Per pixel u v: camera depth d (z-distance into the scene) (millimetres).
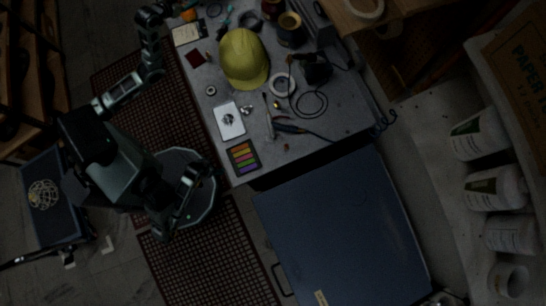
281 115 1396
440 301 1284
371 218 1297
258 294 2165
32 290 2225
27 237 2297
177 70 2430
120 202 1101
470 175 654
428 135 689
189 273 2204
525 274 552
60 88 2344
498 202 519
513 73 352
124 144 1111
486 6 527
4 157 1888
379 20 758
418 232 1500
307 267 1281
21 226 2314
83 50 2521
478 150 571
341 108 1405
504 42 340
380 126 1362
